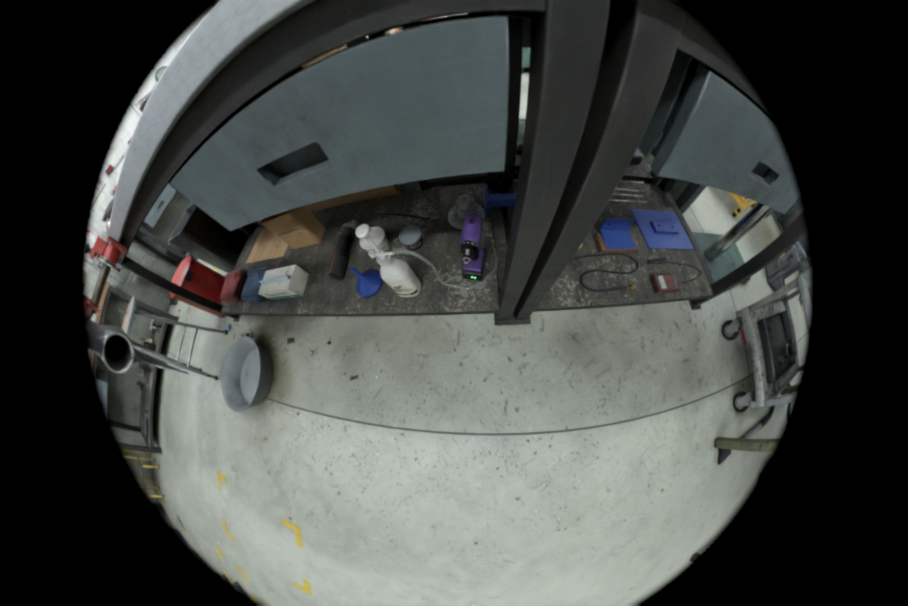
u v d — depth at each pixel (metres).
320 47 0.094
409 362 0.791
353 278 0.832
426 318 0.856
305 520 0.542
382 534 0.516
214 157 0.157
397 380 0.768
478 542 0.473
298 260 0.945
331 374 0.816
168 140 0.103
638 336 0.673
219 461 0.666
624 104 0.121
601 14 0.062
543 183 0.219
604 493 0.470
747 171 0.112
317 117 0.151
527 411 0.651
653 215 0.721
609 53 0.101
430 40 0.103
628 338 0.679
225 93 0.097
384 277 0.614
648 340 0.657
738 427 0.358
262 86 0.107
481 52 0.111
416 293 0.733
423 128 0.172
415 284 0.696
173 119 0.078
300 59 0.098
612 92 0.121
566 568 0.355
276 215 0.864
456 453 0.629
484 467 0.595
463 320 0.827
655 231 0.680
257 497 0.583
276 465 0.660
